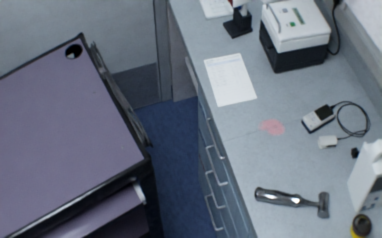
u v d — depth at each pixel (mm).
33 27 2036
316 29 1521
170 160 2486
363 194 1208
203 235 2221
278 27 1492
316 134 1456
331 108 1499
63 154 1228
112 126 1285
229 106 1528
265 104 1532
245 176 1366
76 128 1282
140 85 2567
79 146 1244
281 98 1548
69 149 1238
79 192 1157
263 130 1468
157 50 2443
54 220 1130
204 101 1589
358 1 975
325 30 1521
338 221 1266
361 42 1555
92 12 2108
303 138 1447
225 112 1513
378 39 929
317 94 1559
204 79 1601
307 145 1431
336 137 1448
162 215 2288
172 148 2533
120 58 2376
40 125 1288
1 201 1133
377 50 1381
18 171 1192
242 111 1515
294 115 1504
